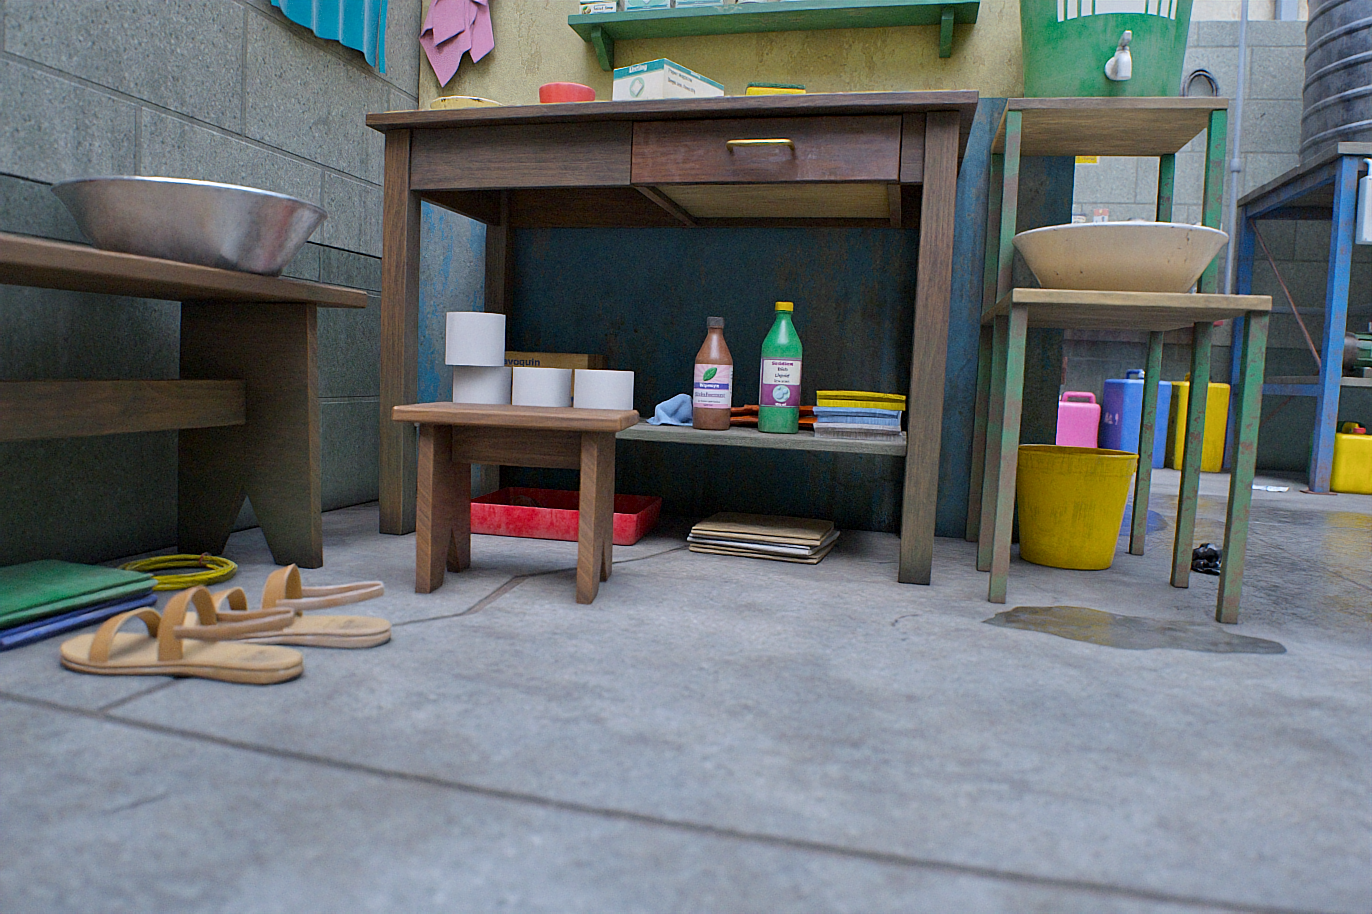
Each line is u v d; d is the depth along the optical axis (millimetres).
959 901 540
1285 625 1216
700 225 1866
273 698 819
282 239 1168
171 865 538
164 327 1394
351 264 1869
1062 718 849
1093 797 682
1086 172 3966
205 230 1081
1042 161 1734
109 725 738
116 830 573
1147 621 1217
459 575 1341
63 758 671
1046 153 1701
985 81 1750
